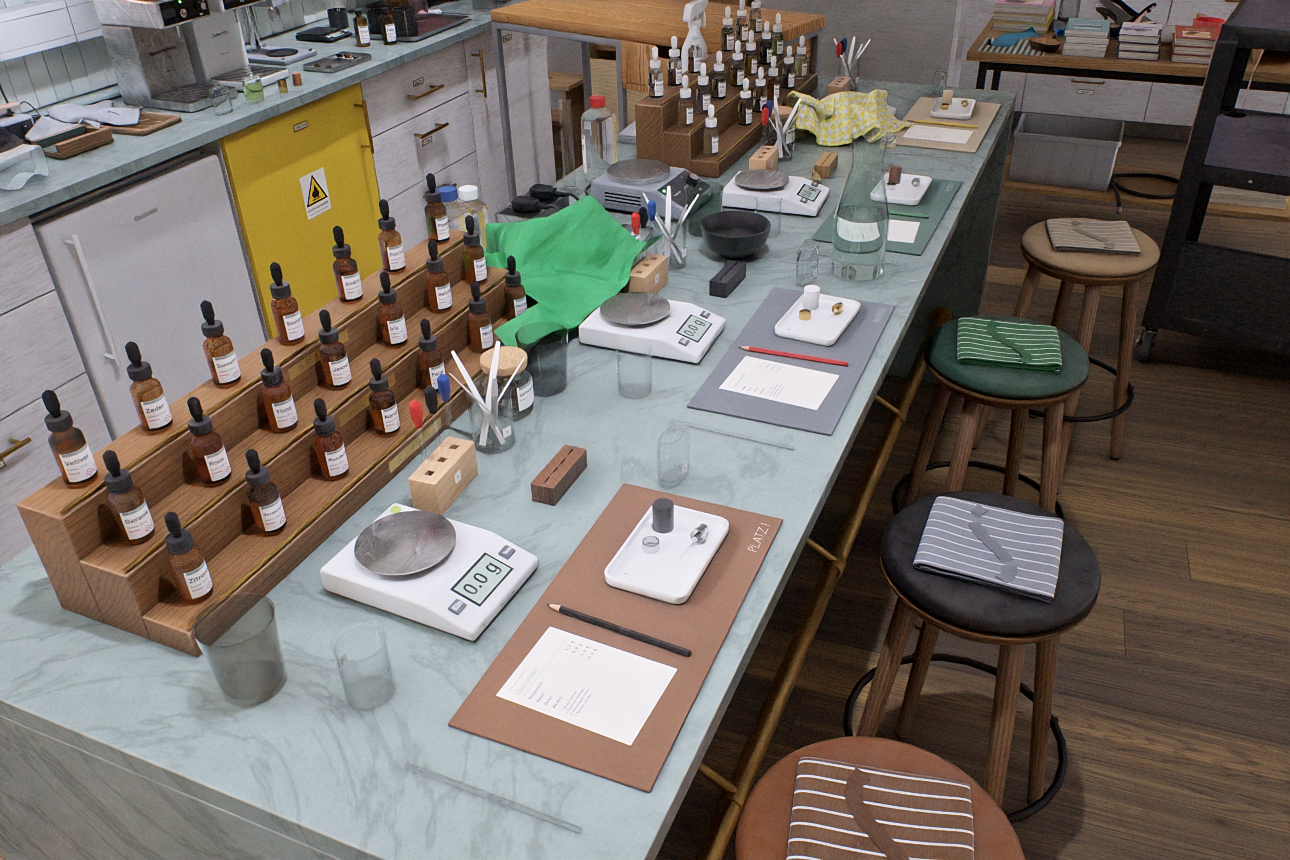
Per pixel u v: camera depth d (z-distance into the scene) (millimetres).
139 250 2577
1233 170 2933
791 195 2062
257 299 3011
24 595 1155
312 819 899
